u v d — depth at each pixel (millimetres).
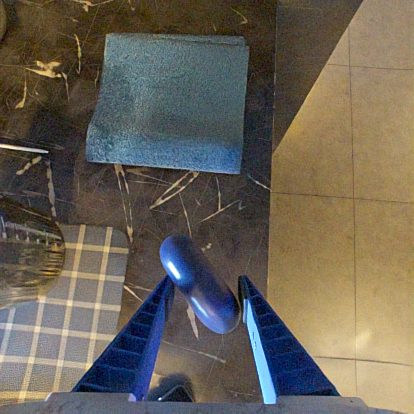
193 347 290
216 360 288
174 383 284
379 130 1311
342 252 1204
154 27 362
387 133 1308
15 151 329
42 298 297
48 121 336
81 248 307
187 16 365
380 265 1194
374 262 1197
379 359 1124
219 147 301
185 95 333
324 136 1303
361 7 1436
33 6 366
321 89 1348
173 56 342
